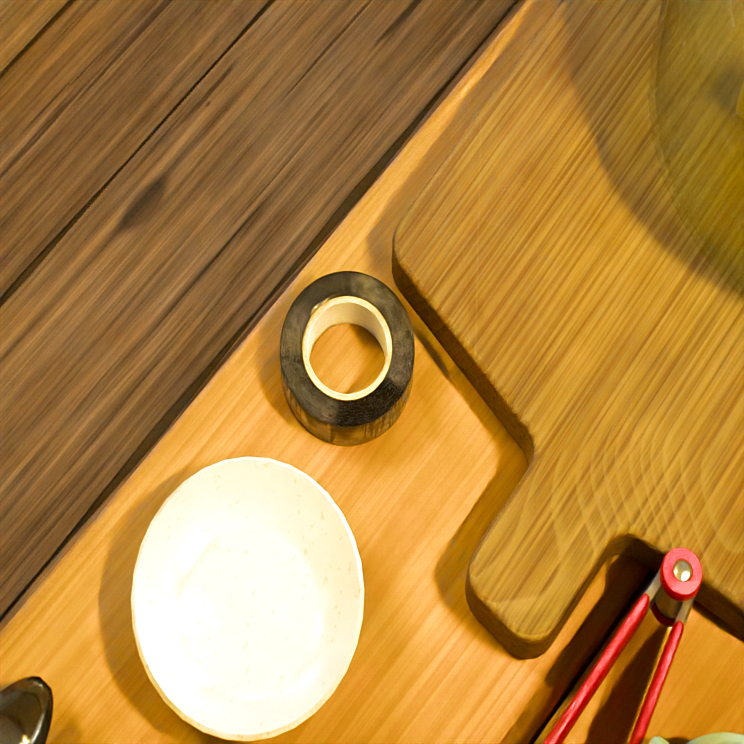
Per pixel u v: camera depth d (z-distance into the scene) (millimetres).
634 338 686
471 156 715
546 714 656
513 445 692
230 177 1802
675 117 722
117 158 1808
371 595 669
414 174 735
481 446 692
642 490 663
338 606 654
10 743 645
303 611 661
